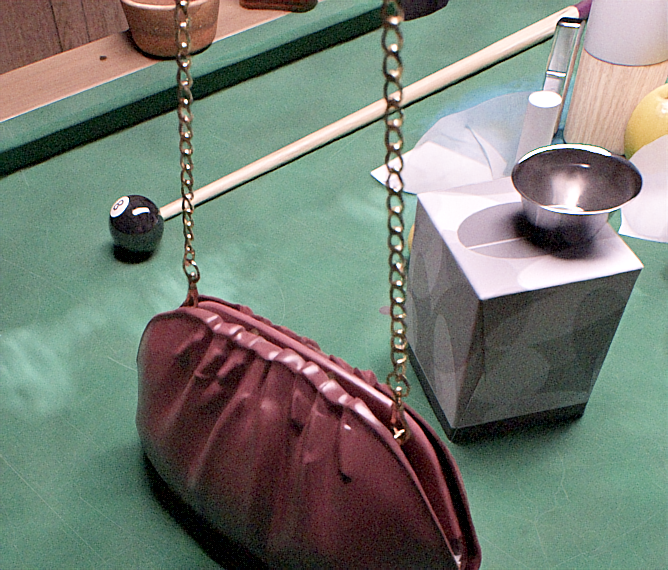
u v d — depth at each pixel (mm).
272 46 879
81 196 797
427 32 943
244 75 900
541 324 497
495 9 964
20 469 592
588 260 483
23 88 852
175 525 551
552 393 554
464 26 945
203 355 457
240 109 872
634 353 613
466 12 965
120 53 882
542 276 477
